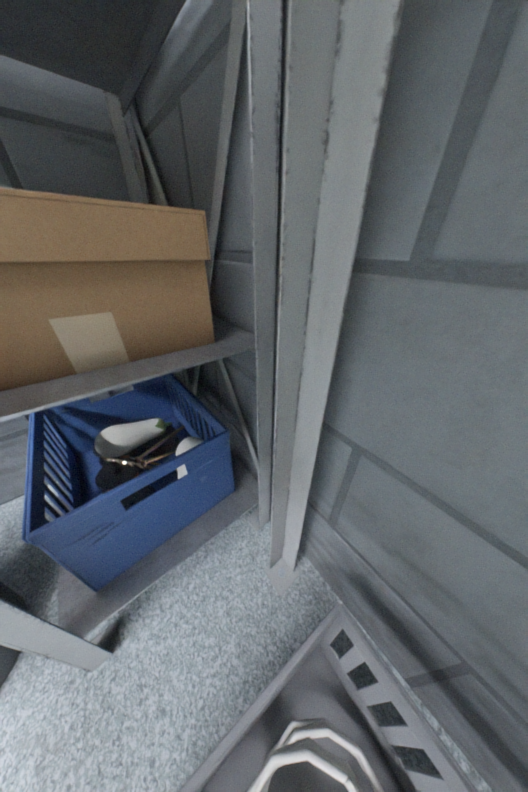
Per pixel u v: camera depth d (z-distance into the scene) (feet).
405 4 0.429
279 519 1.297
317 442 0.871
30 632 0.854
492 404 0.528
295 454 1.030
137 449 2.031
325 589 1.532
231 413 1.894
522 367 0.470
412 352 0.627
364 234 0.622
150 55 0.994
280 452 0.958
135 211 0.637
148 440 1.888
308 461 0.965
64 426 1.798
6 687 1.173
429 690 1.069
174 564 1.317
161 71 1.085
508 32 0.359
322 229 0.562
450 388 0.584
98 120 1.428
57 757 1.015
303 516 1.178
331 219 0.536
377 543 1.008
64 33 0.984
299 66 0.395
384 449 0.807
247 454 1.926
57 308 0.638
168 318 0.831
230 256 1.158
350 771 0.784
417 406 0.665
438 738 0.686
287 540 1.478
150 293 0.761
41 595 1.482
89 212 0.584
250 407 1.564
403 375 0.667
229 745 0.671
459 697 0.931
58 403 0.610
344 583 1.360
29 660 1.250
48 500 2.031
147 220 0.662
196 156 1.089
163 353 0.876
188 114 1.031
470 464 0.607
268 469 1.507
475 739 0.939
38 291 0.601
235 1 0.637
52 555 0.950
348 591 1.355
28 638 0.860
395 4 0.346
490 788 0.972
